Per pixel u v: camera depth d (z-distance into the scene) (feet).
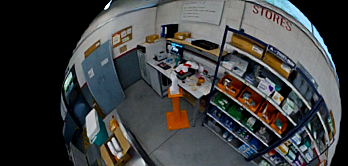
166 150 5.989
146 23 5.541
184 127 7.102
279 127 3.349
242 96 4.064
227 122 5.605
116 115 3.730
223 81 4.623
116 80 6.016
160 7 4.564
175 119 7.088
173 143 6.349
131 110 7.300
